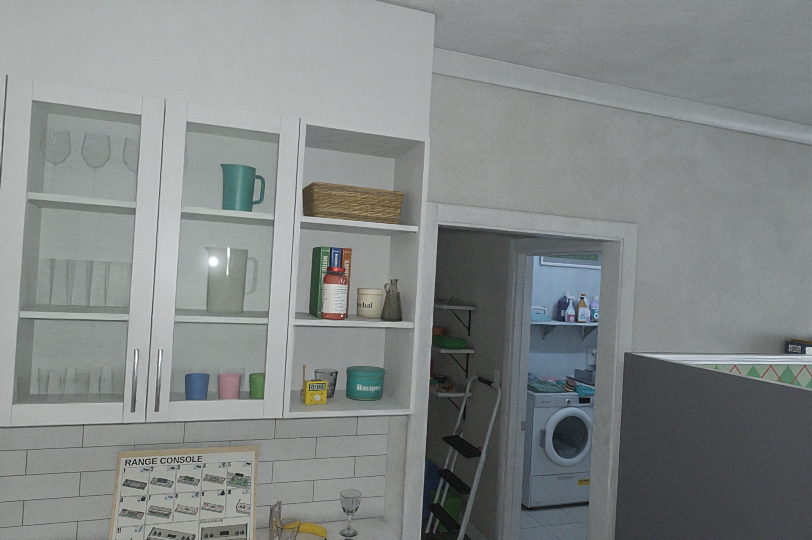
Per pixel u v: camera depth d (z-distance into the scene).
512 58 2.190
